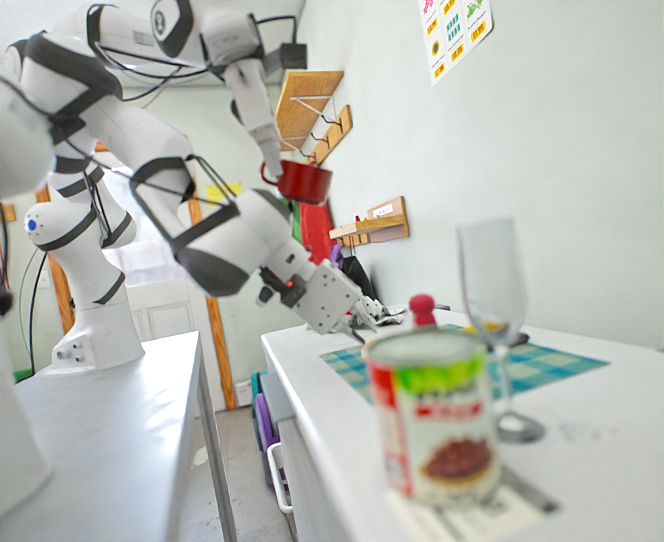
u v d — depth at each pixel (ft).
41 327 7.504
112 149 1.923
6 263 1.275
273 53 1.741
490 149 2.705
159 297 8.133
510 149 2.527
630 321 1.955
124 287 2.769
